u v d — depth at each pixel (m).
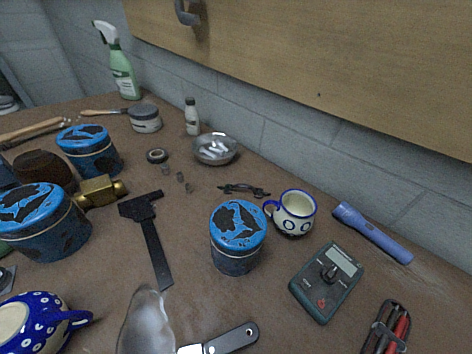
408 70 0.328
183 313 0.341
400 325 0.335
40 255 0.362
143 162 0.604
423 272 0.426
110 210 0.474
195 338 0.319
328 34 0.374
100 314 0.333
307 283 0.360
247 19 0.461
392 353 0.309
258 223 0.343
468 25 0.271
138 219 0.447
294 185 0.582
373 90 0.369
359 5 0.329
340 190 0.538
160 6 0.626
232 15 0.481
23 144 0.620
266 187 0.567
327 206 0.533
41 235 0.338
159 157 0.597
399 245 0.433
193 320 0.335
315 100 0.445
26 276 0.366
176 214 0.479
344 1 0.339
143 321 0.328
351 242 0.462
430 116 0.337
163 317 0.335
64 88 1.677
